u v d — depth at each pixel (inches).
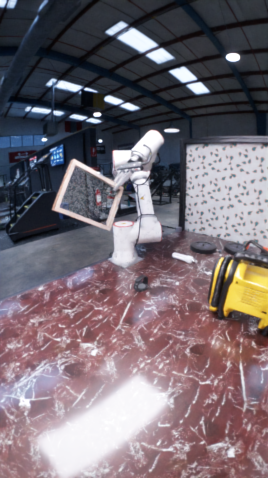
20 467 5.65
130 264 40.32
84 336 22.08
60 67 237.98
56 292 31.28
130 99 396.78
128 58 227.78
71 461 7.42
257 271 21.11
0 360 16.58
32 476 5.22
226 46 158.76
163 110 456.98
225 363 16.85
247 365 15.89
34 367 16.73
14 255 127.46
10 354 17.81
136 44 188.87
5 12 74.84
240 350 18.12
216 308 23.26
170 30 149.47
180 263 40.65
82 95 294.73
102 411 12.69
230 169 46.49
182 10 107.50
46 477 5.47
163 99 382.98
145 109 447.05
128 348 20.33
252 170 42.01
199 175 53.86
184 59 216.04
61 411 12.20
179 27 140.24
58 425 10.69
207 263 39.93
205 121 454.22
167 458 7.98
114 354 19.48
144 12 118.85
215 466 6.41
